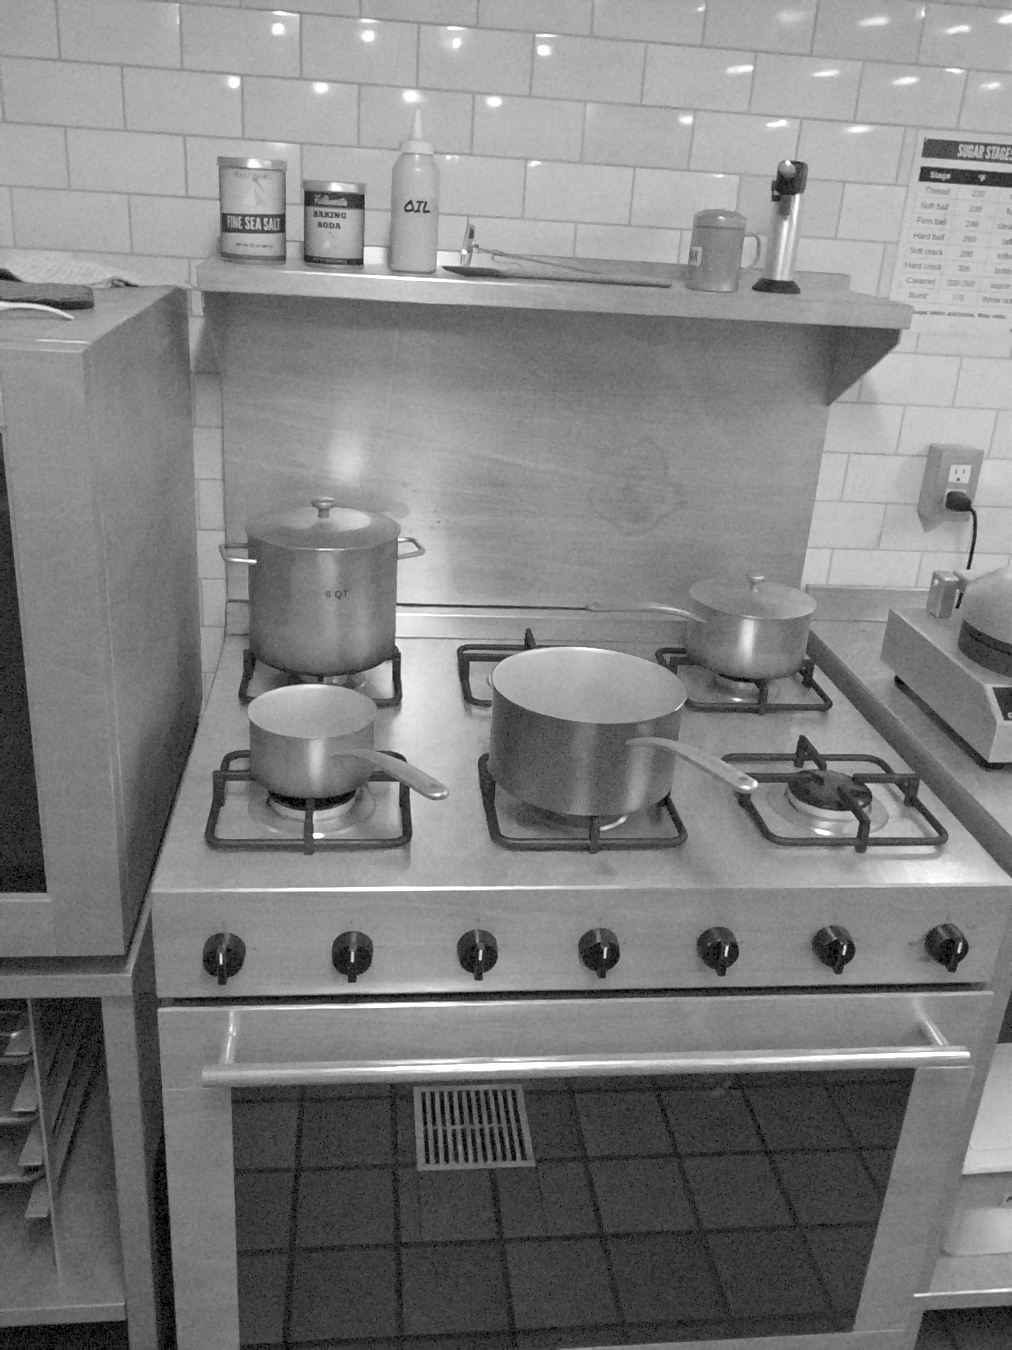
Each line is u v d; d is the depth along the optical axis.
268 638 1.557
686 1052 1.236
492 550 1.831
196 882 1.178
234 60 1.571
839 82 1.664
